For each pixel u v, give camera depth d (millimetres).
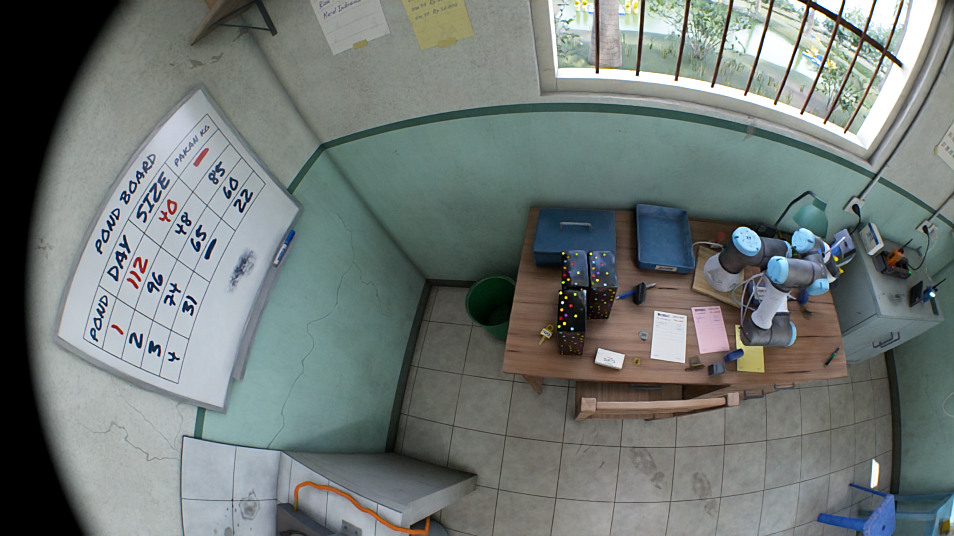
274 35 367
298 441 758
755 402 1297
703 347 759
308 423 825
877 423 990
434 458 1370
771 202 815
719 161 736
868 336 752
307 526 486
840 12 192
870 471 856
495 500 1250
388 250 1355
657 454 1272
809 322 734
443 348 1654
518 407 1465
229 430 475
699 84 586
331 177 899
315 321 902
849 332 753
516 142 813
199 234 397
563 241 866
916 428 669
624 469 1262
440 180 987
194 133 297
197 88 243
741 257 677
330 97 627
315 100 625
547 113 707
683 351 763
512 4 427
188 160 307
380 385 1321
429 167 929
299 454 720
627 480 1234
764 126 574
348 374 1087
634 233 959
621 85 618
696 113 614
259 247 620
